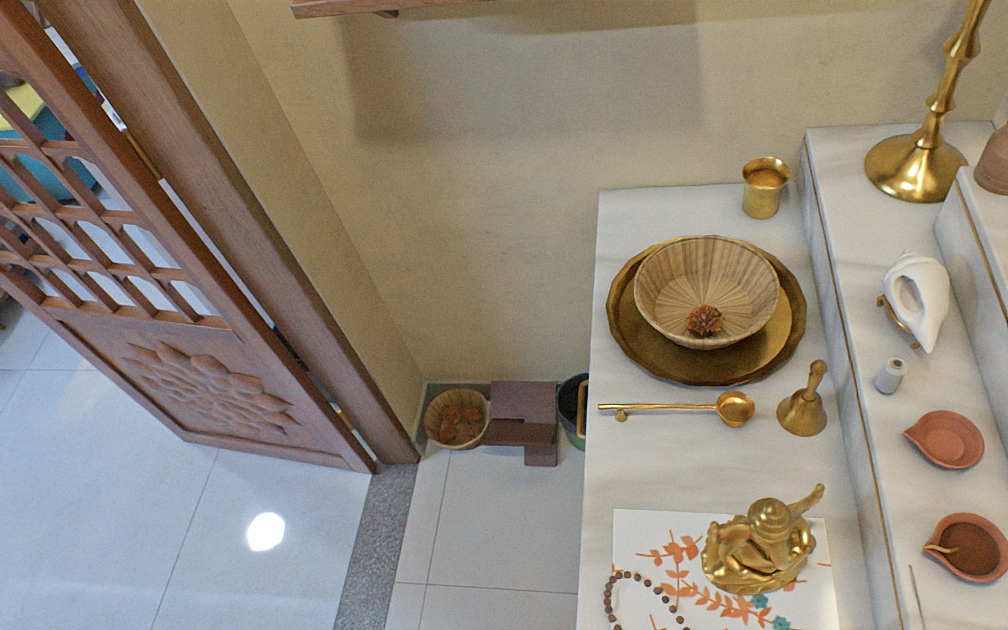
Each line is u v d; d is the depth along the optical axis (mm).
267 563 1688
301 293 1208
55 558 1780
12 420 2082
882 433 751
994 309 737
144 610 1661
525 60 1015
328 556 1675
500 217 1289
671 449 893
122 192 993
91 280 1291
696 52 977
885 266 881
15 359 2235
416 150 1177
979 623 627
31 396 2128
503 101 1077
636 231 1130
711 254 1026
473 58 1021
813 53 959
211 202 1038
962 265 815
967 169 812
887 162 957
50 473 1944
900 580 662
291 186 1160
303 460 1811
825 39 940
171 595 1674
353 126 1149
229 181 998
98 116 890
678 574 800
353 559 1661
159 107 896
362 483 1777
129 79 863
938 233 884
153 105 895
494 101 1079
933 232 901
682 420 915
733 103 1039
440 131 1138
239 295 1200
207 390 1560
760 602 769
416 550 1650
